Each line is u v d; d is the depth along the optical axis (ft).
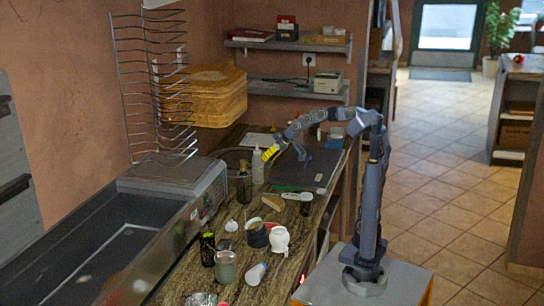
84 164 6.707
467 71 25.928
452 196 14.520
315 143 10.789
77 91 6.424
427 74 25.561
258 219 7.444
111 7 6.908
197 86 7.768
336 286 6.439
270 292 6.502
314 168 9.564
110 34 6.941
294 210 8.309
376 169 5.370
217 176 7.556
